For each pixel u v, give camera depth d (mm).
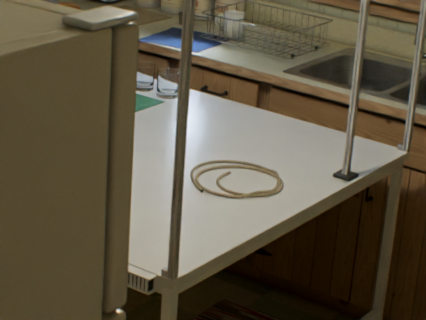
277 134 3837
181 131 2633
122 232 1727
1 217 1492
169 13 4939
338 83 4096
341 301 4382
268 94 4246
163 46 4427
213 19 4890
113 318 1776
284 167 3547
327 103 4079
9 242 1518
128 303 4353
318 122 4122
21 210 1522
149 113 3956
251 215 3176
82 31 1546
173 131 3795
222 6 4611
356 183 3489
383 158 3684
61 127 1545
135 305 4341
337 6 4633
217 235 3035
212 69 4371
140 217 3113
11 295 1550
